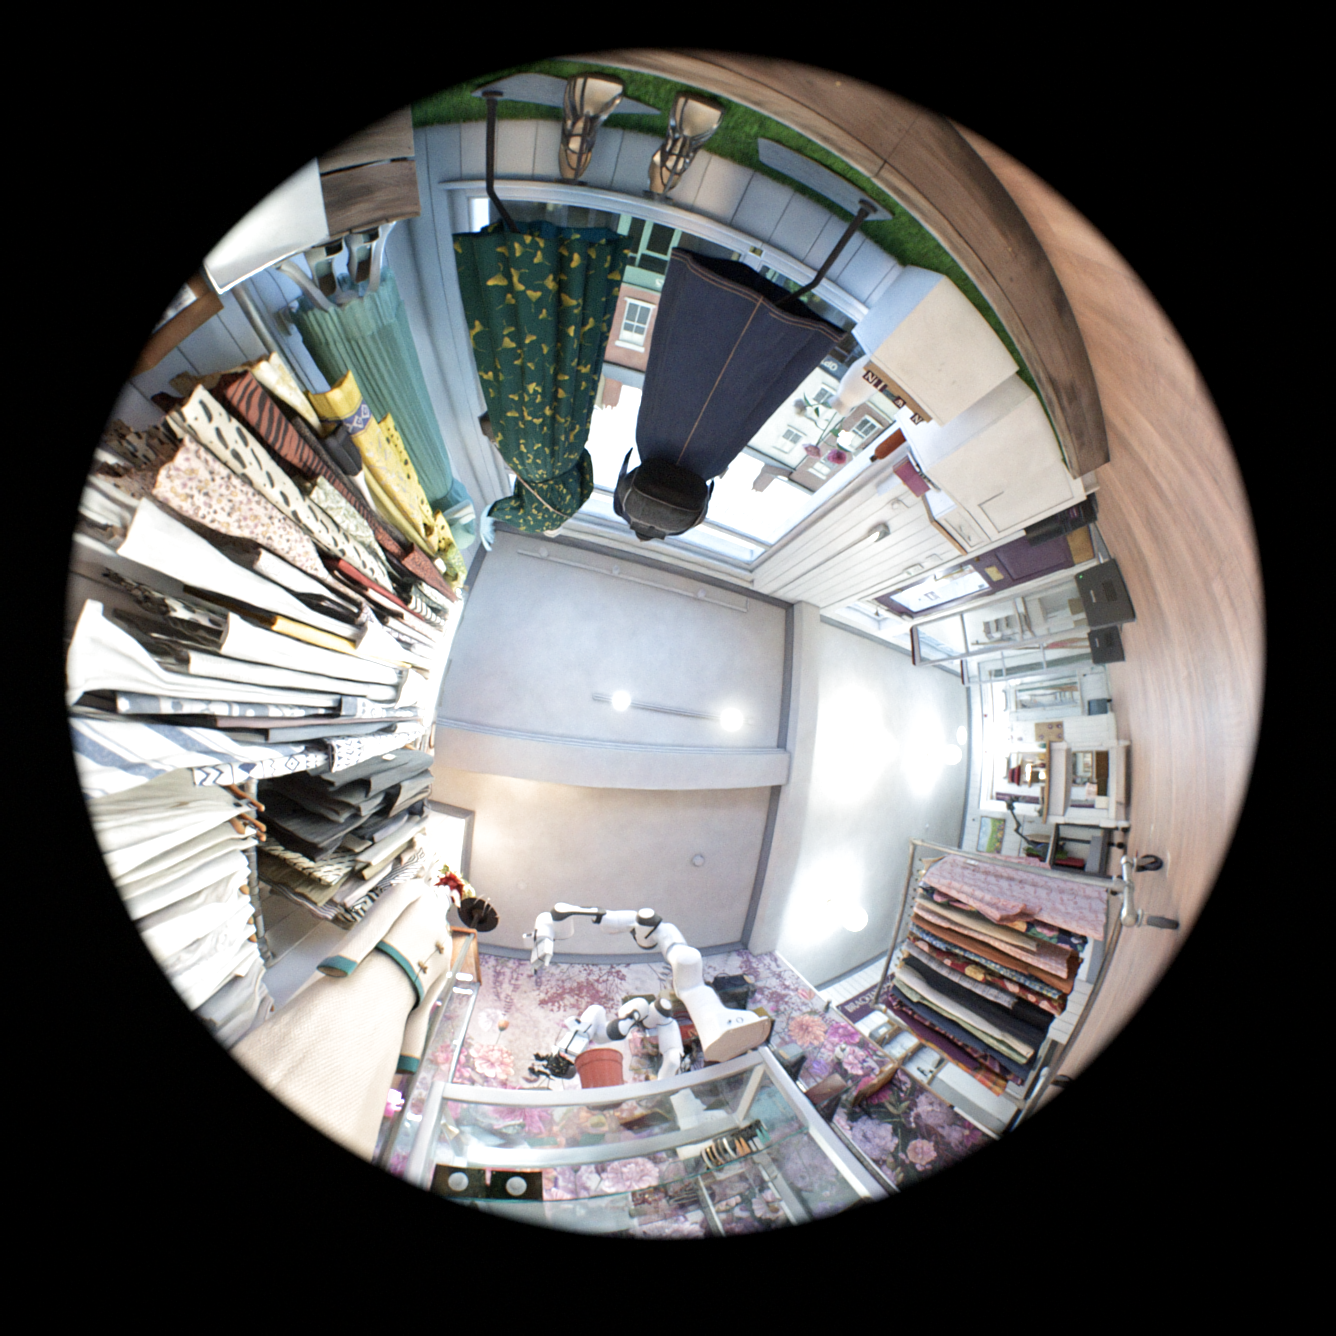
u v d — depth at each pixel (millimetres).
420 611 839
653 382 676
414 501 643
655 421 781
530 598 2369
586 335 551
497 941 1581
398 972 330
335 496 368
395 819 829
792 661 2940
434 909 590
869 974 2218
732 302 381
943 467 661
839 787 2892
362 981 232
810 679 2790
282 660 329
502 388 593
